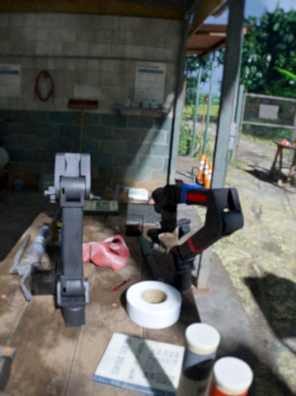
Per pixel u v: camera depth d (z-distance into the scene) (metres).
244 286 2.654
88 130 4.755
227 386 0.405
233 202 0.869
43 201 4.362
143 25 4.318
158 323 0.851
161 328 0.856
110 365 0.705
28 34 4.308
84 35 4.341
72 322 0.829
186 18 4.149
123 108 4.429
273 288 2.637
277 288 2.639
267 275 2.846
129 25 4.314
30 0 4.215
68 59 4.437
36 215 3.855
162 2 4.131
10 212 3.880
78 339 0.791
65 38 4.344
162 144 4.842
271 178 6.810
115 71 4.505
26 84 4.525
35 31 4.299
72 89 4.566
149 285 0.964
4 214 3.802
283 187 6.113
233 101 2.155
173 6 4.149
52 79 4.516
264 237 3.691
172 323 0.876
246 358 1.846
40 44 4.359
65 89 4.563
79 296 0.860
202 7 3.324
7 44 4.342
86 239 1.364
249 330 2.102
